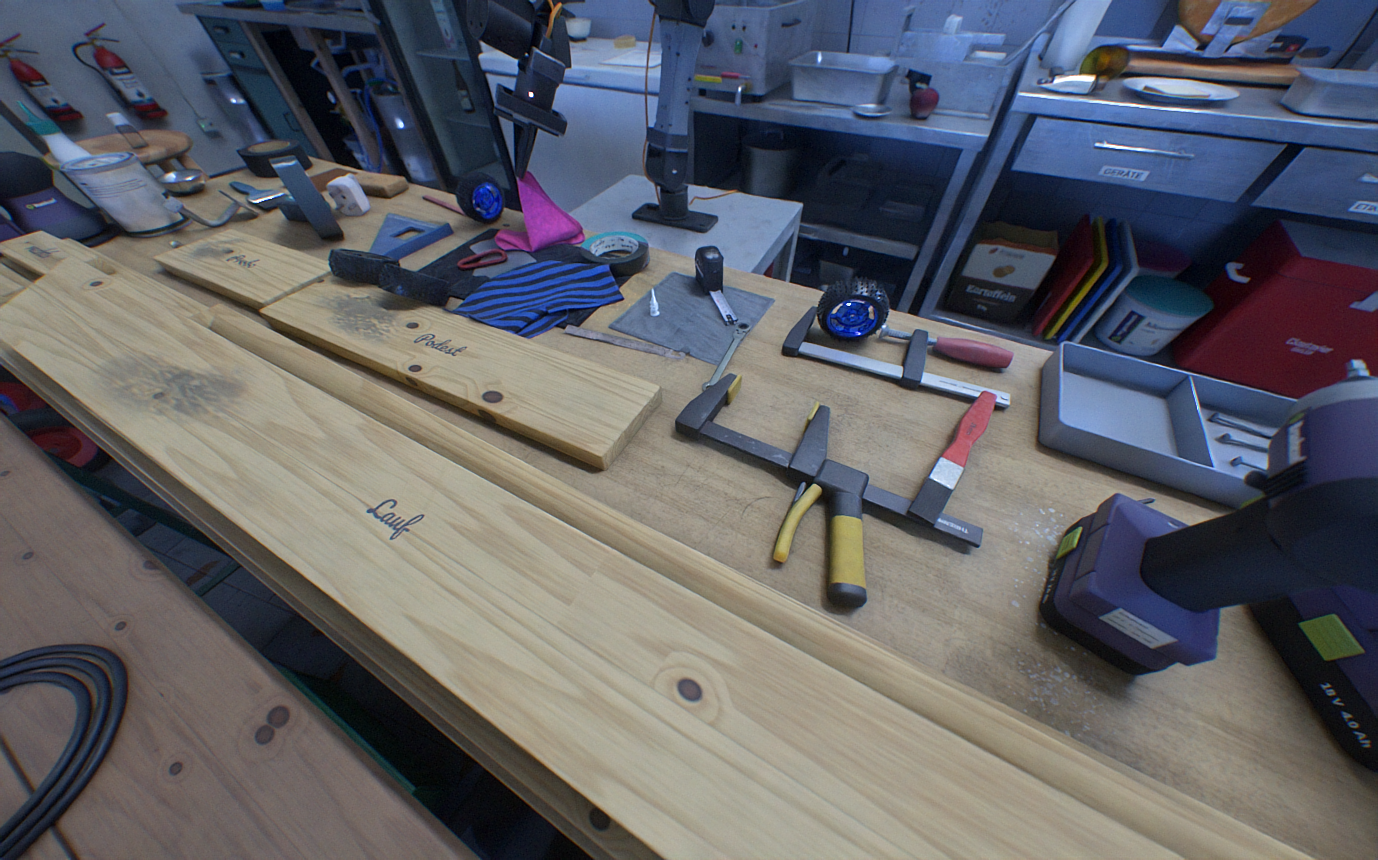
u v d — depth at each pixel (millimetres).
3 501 469
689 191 1106
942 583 377
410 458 369
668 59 779
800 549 398
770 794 224
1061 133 1146
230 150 3259
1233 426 490
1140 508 350
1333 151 963
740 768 231
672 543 345
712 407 486
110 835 294
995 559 391
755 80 1402
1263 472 448
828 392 535
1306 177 1004
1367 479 187
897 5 1620
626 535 350
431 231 789
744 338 605
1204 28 1167
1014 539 404
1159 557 289
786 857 208
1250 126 990
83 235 786
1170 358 1484
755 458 468
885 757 234
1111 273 1325
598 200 1070
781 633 300
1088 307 1408
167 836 294
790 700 251
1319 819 275
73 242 751
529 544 316
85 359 458
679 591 293
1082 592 315
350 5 2253
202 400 417
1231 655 338
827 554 395
